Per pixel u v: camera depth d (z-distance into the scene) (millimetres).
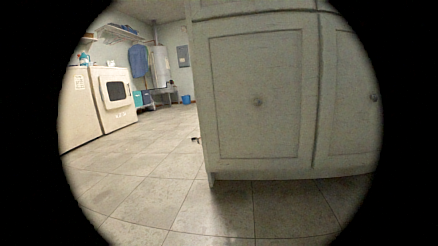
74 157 1131
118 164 983
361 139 486
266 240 413
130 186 734
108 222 496
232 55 478
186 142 1295
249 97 510
